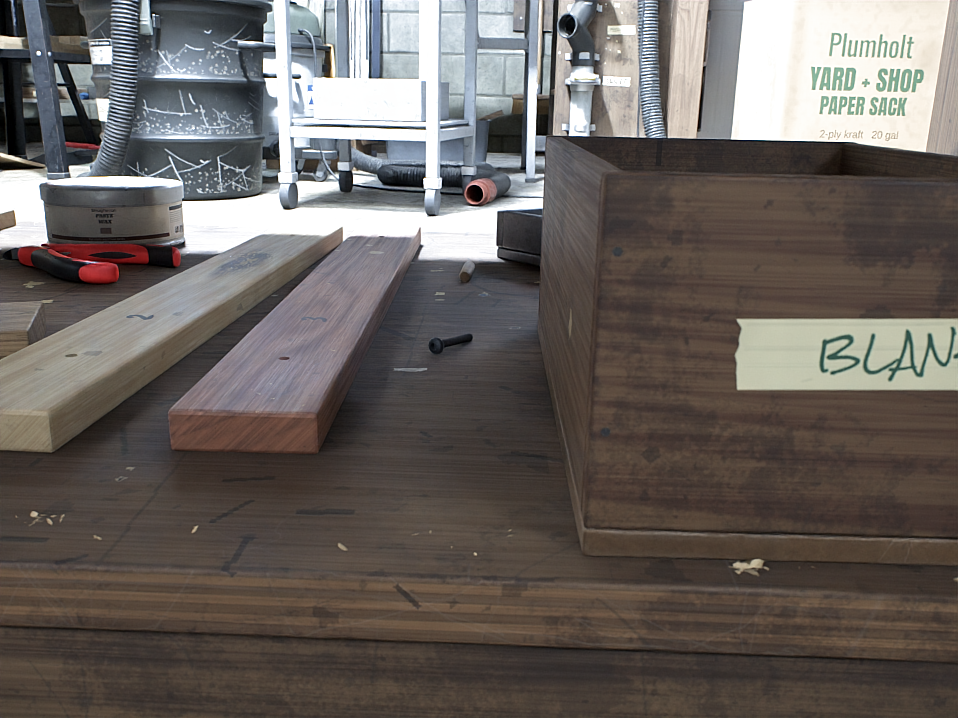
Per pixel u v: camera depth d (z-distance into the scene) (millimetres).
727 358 221
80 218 653
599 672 237
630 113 2812
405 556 236
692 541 236
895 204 210
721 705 239
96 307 499
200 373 386
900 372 221
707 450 228
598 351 222
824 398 224
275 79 2819
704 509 233
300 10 2866
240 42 2337
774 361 221
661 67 2770
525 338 454
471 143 2569
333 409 328
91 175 2277
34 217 2038
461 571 229
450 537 247
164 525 250
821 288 216
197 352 417
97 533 245
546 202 420
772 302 217
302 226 715
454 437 320
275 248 611
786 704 238
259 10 2396
